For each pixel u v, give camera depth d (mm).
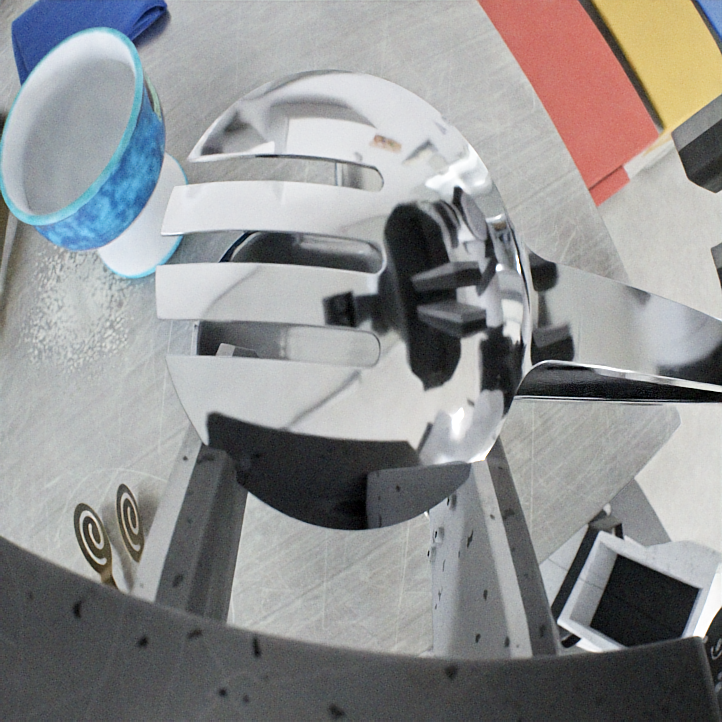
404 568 348
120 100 301
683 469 1214
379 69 393
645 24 733
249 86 389
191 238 373
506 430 361
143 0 377
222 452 77
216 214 80
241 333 145
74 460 351
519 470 357
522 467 358
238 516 88
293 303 78
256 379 77
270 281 78
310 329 150
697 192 1318
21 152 253
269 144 83
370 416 80
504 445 359
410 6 402
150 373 361
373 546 350
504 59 397
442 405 84
